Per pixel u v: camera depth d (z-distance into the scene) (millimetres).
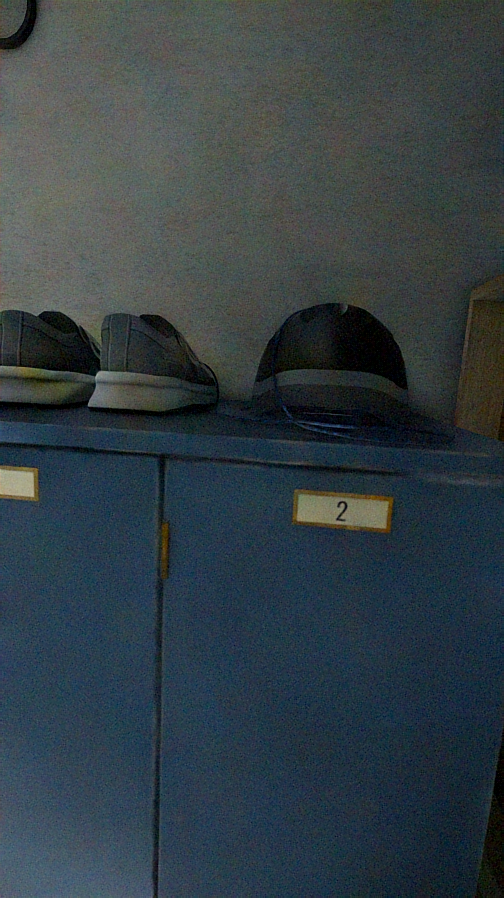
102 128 752
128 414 473
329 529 349
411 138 692
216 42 707
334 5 677
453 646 351
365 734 374
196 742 398
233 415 519
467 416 704
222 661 381
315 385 443
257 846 407
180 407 535
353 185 714
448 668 354
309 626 365
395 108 689
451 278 717
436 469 330
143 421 417
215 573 368
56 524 381
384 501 337
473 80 669
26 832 442
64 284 805
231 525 359
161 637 400
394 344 535
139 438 358
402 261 723
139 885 433
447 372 742
